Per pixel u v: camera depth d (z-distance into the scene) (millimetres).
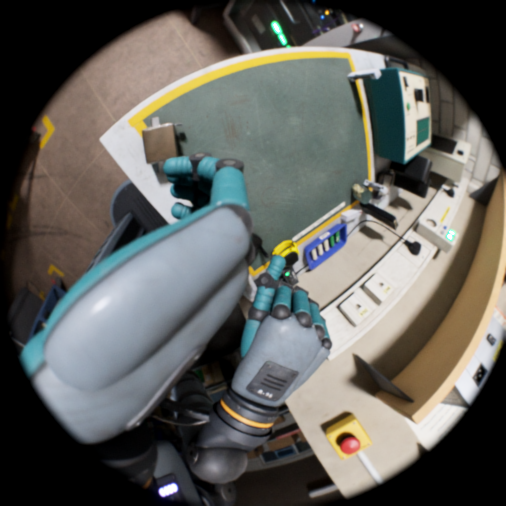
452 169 275
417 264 297
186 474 83
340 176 334
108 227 819
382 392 192
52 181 425
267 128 217
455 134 237
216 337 2210
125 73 324
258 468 1203
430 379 99
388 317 309
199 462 59
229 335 2319
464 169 227
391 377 220
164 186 211
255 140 224
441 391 64
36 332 414
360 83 188
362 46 154
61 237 632
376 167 362
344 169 326
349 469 108
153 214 753
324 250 473
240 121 196
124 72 316
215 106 168
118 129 128
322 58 143
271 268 153
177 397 174
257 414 92
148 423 1861
